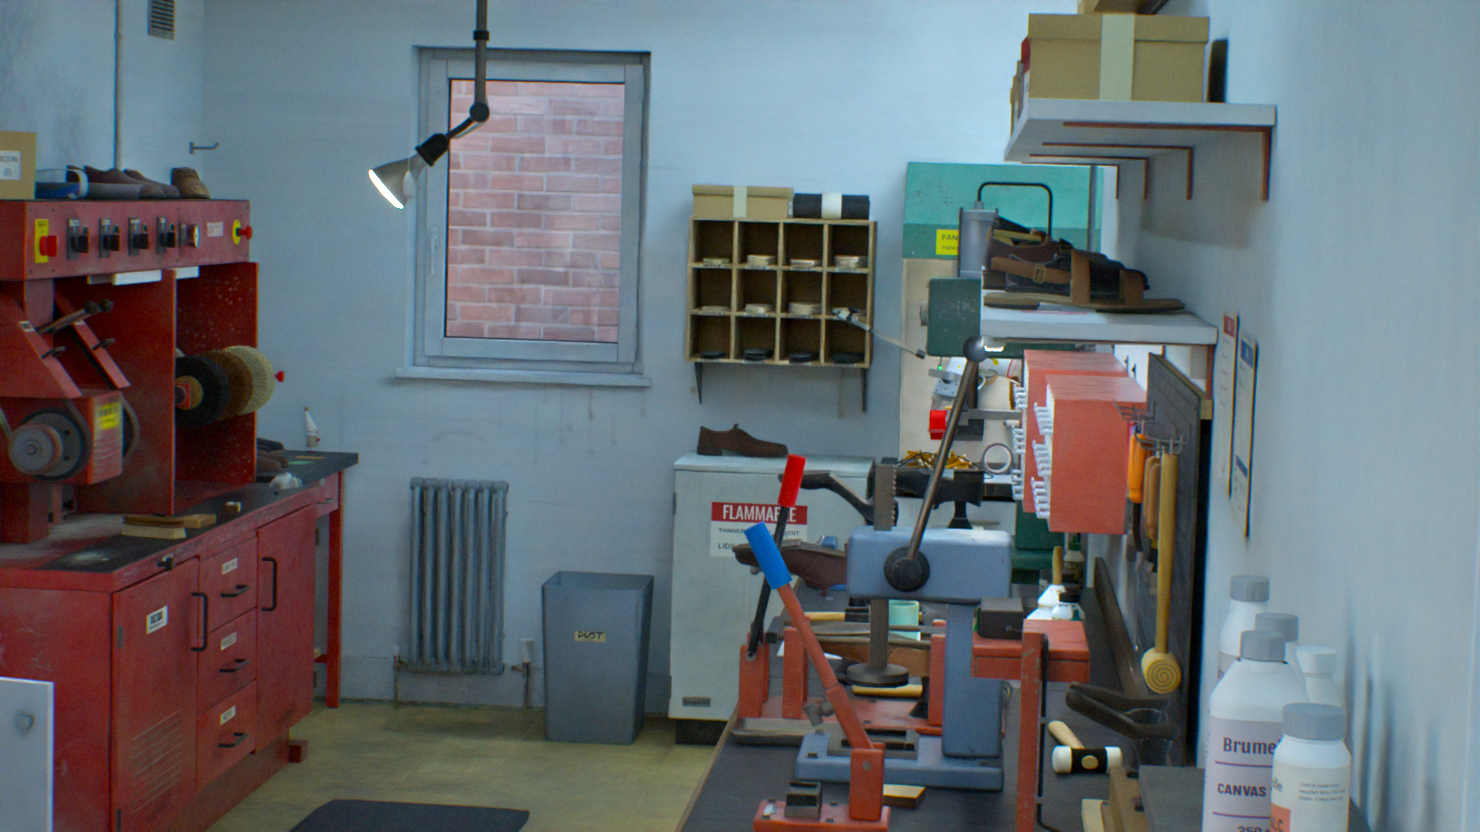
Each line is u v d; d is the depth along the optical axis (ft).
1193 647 11.149
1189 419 10.944
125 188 21.681
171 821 21.352
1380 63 6.457
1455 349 5.299
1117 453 14.124
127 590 19.386
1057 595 16.331
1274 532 8.336
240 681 22.480
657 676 27.722
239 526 22.362
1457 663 5.151
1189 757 10.944
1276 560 8.253
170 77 26.584
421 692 27.985
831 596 18.120
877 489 12.511
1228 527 9.830
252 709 22.892
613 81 27.620
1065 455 14.152
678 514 26.012
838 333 27.180
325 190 27.670
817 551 14.897
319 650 27.566
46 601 19.189
